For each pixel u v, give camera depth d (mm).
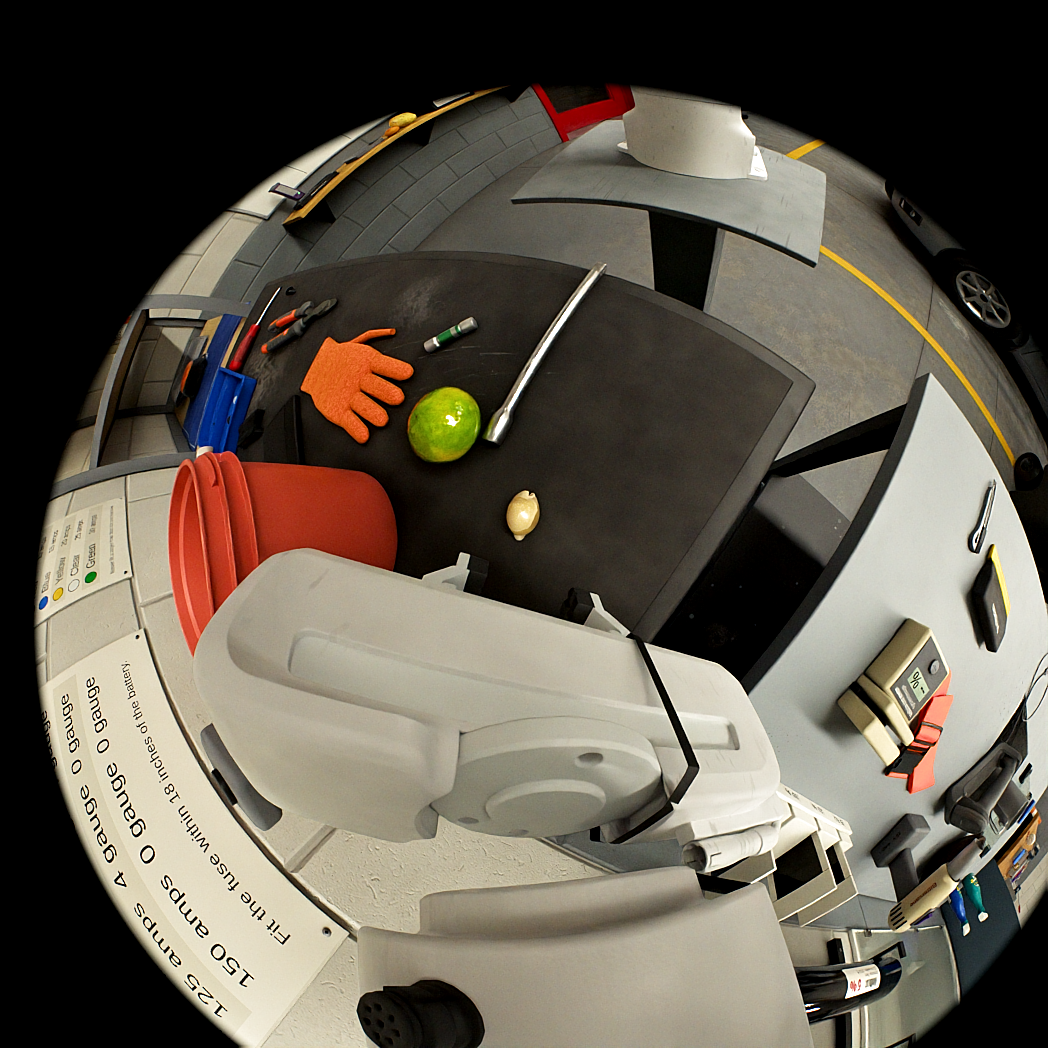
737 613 967
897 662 253
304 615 68
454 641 88
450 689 78
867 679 287
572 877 295
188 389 311
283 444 284
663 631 1050
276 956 73
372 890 181
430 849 248
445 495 272
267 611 60
